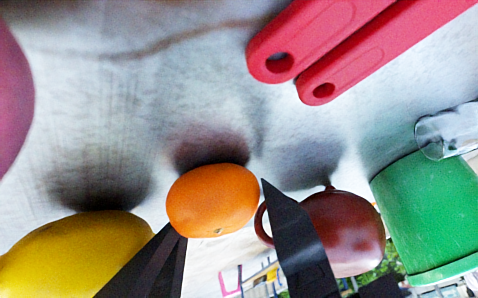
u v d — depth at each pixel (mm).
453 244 216
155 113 102
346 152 206
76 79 79
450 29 126
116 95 89
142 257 121
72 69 76
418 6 90
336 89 117
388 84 146
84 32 70
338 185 272
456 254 212
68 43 70
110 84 85
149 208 163
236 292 3127
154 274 118
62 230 116
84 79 80
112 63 79
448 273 209
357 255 183
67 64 75
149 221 178
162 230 139
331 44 92
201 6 75
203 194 124
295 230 108
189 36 81
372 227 195
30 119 51
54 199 122
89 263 114
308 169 206
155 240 132
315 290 93
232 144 139
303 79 108
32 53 69
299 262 98
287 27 80
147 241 142
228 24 83
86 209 139
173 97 98
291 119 140
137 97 93
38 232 115
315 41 89
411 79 151
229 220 131
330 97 120
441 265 216
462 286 1519
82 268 112
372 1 82
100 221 128
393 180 266
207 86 100
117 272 115
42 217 130
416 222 239
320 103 121
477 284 245
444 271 211
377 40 97
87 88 83
